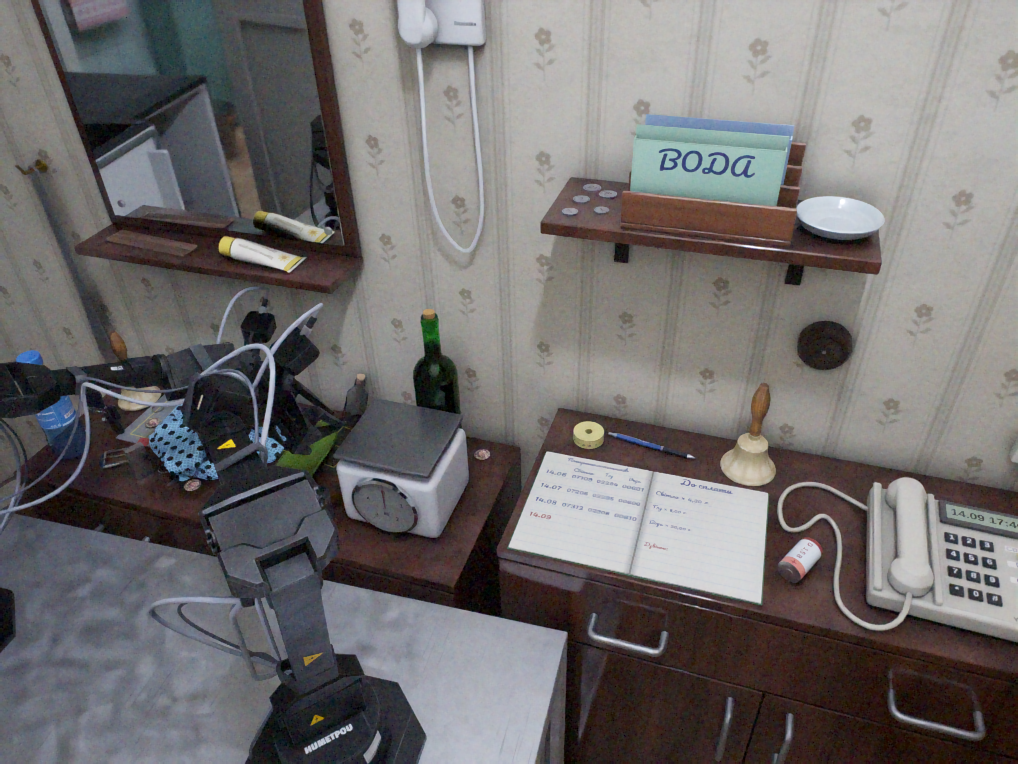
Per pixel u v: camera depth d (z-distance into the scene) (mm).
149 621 1124
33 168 1379
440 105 1089
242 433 816
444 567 1203
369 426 1248
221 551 644
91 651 1087
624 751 1291
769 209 885
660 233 940
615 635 1115
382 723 922
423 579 1188
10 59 1284
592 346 1247
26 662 1076
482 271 1230
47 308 1637
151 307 1531
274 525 667
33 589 1176
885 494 1102
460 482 1293
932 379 1094
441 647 1076
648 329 1195
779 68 925
